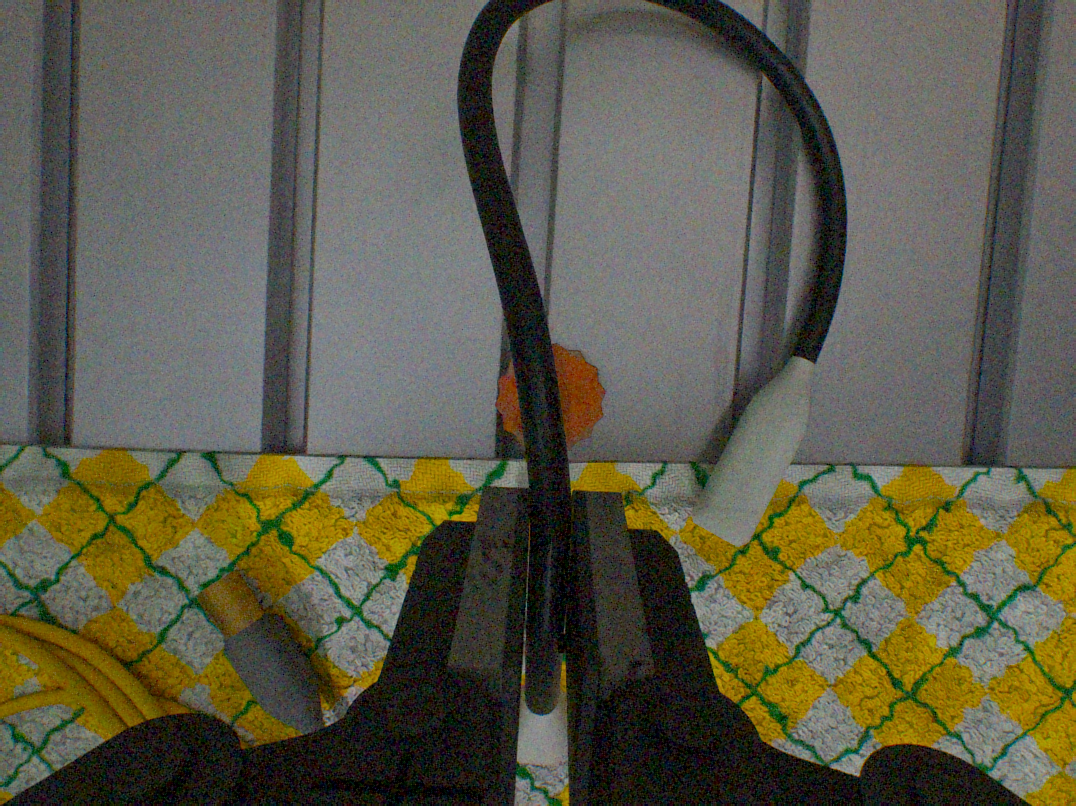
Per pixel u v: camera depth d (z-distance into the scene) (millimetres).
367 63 155
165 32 155
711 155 157
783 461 145
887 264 158
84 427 161
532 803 162
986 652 160
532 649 96
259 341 159
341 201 157
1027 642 160
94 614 159
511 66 156
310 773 55
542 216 170
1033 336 160
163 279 158
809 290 159
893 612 159
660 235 158
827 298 151
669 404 160
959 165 157
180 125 156
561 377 156
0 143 156
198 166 157
